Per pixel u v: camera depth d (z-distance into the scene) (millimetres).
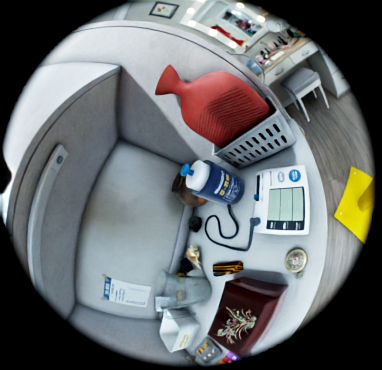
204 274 296
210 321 148
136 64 168
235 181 301
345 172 259
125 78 206
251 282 145
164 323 186
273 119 165
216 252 307
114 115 315
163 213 492
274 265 141
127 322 170
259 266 170
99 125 254
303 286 59
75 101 110
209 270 290
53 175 115
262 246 192
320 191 113
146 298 307
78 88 99
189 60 160
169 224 488
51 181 111
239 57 656
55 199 142
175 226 498
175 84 177
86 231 306
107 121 290
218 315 109
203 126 259
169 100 278
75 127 152
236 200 312
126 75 197
